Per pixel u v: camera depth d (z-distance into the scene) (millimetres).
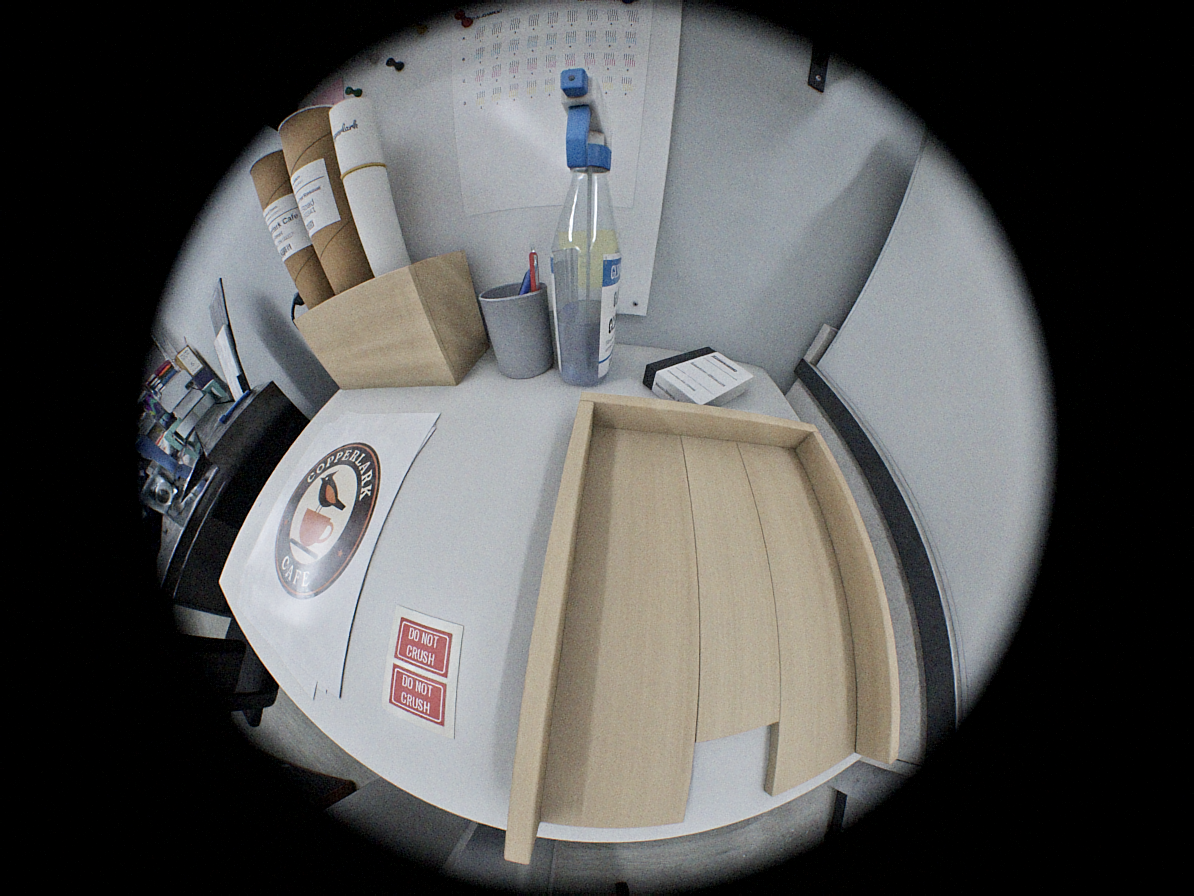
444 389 240
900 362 119
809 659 72
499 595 114
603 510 146
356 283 141
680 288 256
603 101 52
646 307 275
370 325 167
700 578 117
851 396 198
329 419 205
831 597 95
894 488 123
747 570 118
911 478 109
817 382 249
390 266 137
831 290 195
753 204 147
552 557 98
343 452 170
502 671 85
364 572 104
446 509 147
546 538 141
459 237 196
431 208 157
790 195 122
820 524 134
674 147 116
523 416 212
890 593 99
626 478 163
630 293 261
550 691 60
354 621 80
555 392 237
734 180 131
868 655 52
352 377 229
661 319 297
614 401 170
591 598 111
